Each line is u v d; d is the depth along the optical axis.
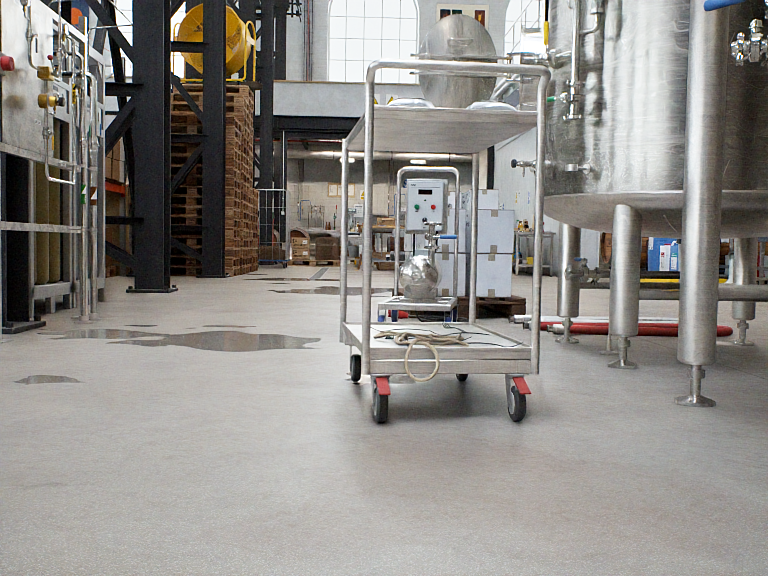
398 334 2.584
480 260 5.918
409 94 21.564
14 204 4.816
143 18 8.203
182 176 12.113
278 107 21.453
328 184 25.126
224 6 12.266
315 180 25.118
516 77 18.393
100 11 8.212
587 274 4.015
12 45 4.225
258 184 19.672
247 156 13.883
